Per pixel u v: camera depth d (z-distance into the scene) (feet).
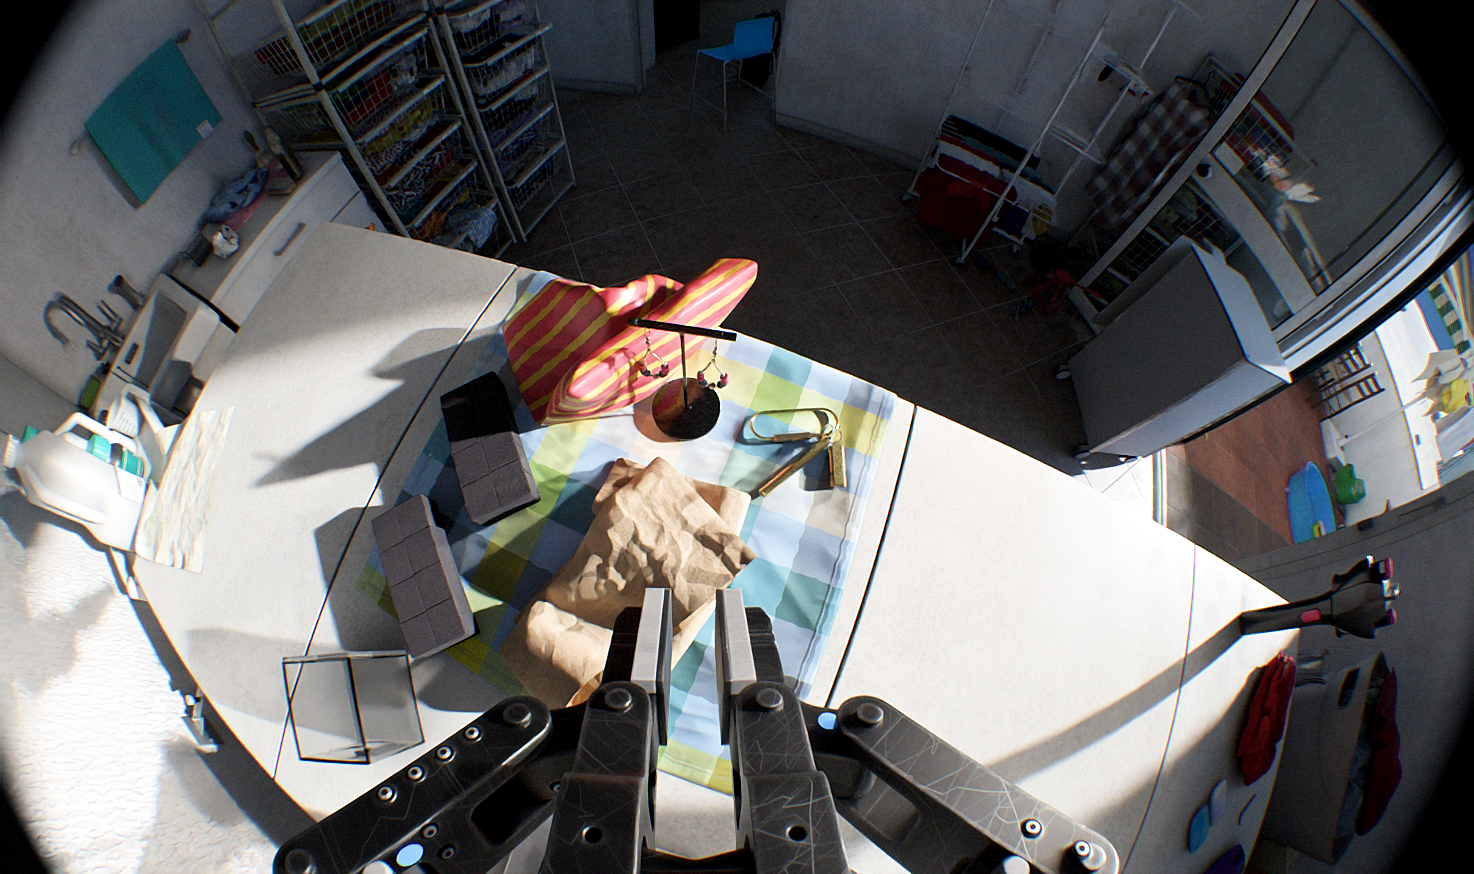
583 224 5.968
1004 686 1.007
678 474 1.086
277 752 0.784
